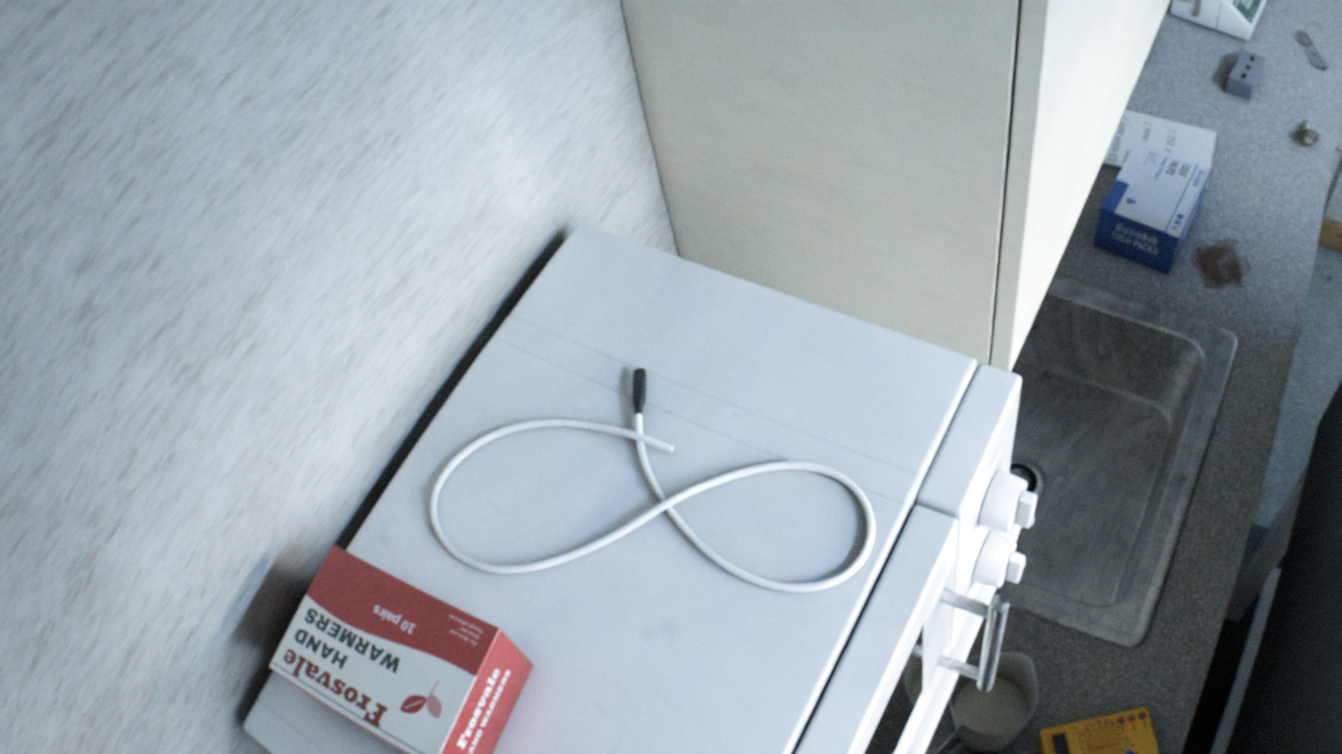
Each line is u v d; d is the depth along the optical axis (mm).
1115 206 1639
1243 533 1393
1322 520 1348
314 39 487
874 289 915
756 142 830
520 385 689
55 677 375
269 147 480
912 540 630
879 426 677
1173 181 1676
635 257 761
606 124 808
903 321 933
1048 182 820
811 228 885
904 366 706
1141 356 1663
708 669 573
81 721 394
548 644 576
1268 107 1933
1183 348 1612
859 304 940
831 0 691
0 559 336
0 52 290
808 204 863
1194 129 1875
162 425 445
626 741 542
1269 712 1186
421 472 643
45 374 358
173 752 473
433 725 481
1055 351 1733
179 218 429
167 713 467
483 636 516
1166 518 1405
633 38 792
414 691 492
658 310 732
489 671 514
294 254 522
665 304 735
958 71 696
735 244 946
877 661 582
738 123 821
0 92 297
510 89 676
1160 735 1217
